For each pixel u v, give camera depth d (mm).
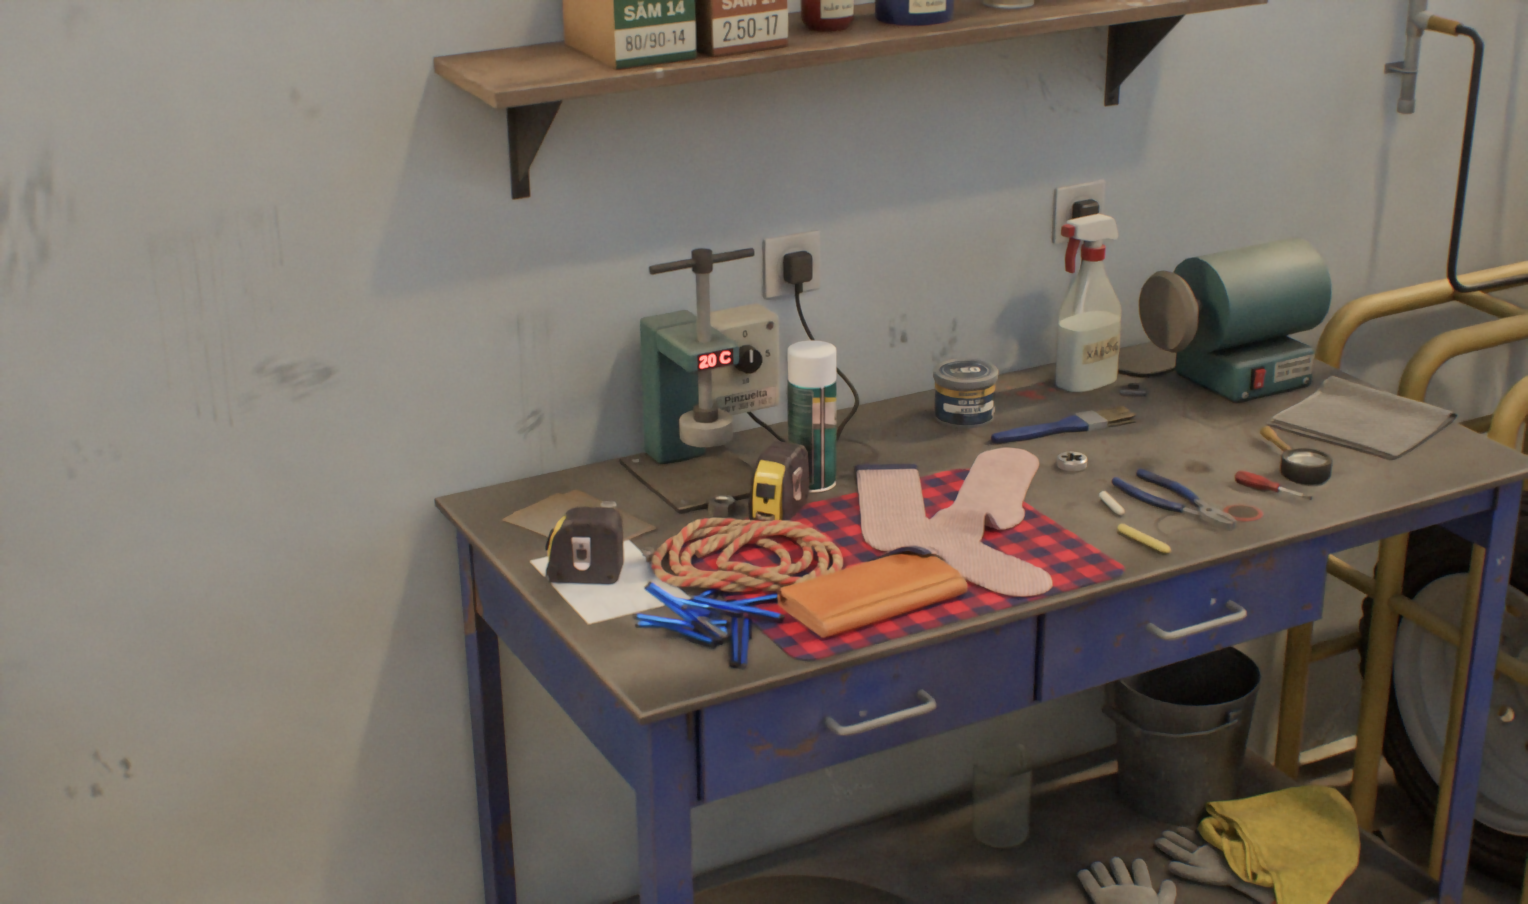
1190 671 3295
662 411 2721
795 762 2323
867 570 2426
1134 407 2934
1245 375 2927
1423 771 3409
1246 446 2806
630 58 2430
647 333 2696
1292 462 2693
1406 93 3219
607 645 2325
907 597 2375
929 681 2375
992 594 2422
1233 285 2880
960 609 2390
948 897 3029
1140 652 2520
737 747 2277
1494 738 3406
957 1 2756
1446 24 3118
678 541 2526
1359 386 2950
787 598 2379
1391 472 2724
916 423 2890
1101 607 2462
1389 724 3447
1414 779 3418
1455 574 3252
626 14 2408
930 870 3091
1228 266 2897
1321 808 3159
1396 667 3417
